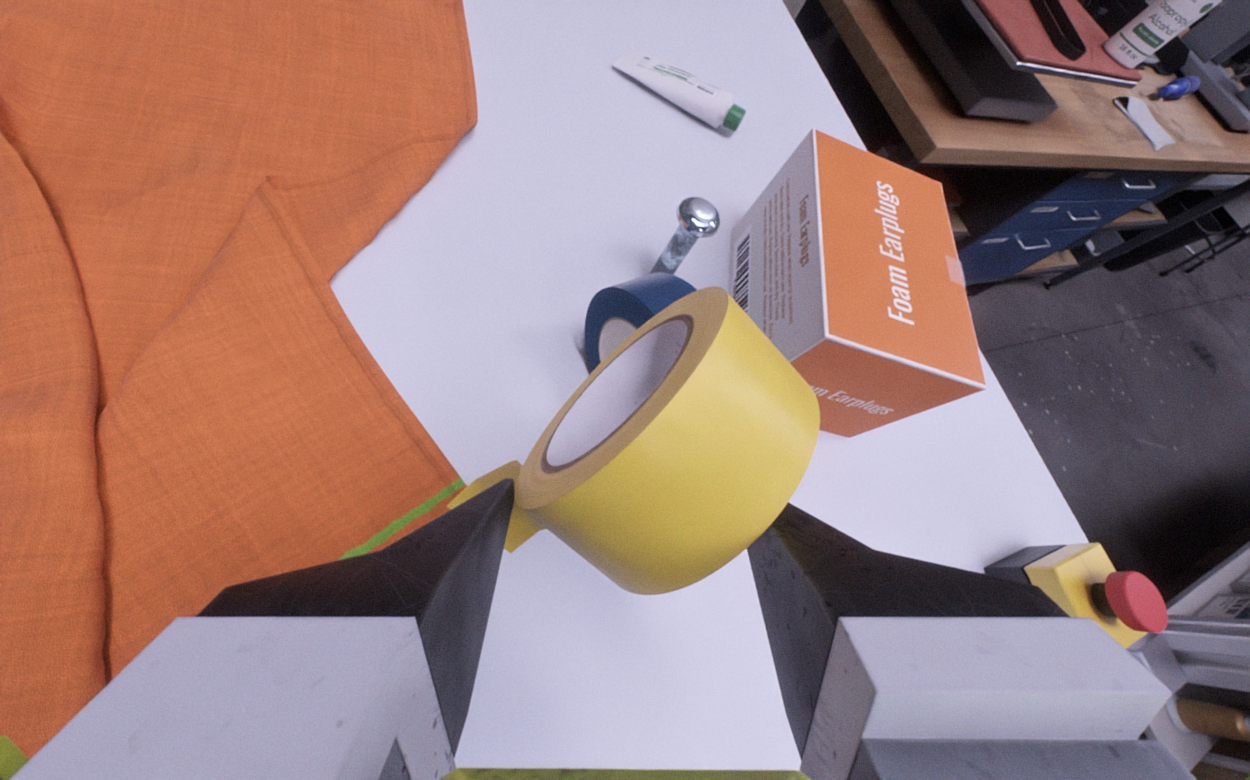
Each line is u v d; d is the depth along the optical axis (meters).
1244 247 3.373
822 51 1.264
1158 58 1.468
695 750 0.274
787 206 0.352
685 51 0.548
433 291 0.335
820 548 0.089
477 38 0.449
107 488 0.231
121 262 0.279
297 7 0.394
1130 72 0.869
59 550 0.210
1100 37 0.897
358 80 0.385
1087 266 2.166
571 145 0.432
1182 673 0.365
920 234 0.336
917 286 0.311
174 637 0.067
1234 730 0.879
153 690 0.060
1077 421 1.992
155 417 0.246
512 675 0.261
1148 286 2.675
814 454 0.382
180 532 0.239
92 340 0.256
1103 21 1.396
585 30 0.505
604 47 0.504
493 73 0.437
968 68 0.878
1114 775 0.058
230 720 0.056
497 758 0.245
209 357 0.262
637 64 0.491
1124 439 2.045
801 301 0.300
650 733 0.270
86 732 0.055
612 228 0.409
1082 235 1.666
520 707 0.256
